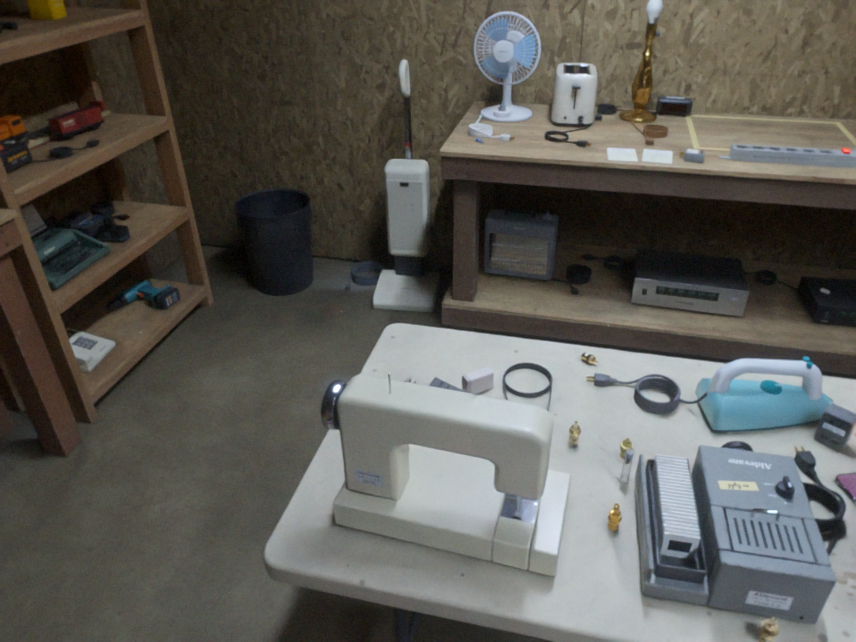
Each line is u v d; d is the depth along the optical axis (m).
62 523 2.102
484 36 2.818
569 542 1.129
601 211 3.102
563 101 2.550
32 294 2.203
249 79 3.170
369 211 3.393
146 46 2.572
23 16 2.367
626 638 0.984
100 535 2.061
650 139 2.401
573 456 1.301
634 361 1.563
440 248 3.409
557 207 3.143
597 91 2.827
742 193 2.216
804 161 2.204
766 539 0.993
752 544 0.986
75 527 2.088
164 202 3.440
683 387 1.479
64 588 1.905
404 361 1.572
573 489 1.229
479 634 1.772
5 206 2.027
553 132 2.512
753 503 1.051
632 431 1.360
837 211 2.856
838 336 2.501
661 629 0.995
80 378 2.409
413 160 3.002
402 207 3.034
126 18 2.426
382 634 1.775
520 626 1.021
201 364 2.808
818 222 2.898
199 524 2.092
